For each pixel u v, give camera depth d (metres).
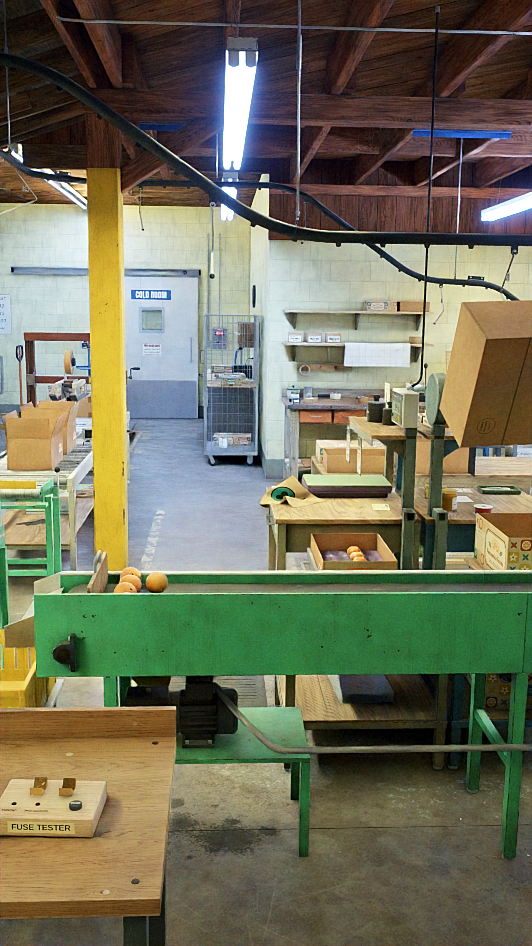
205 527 7.205
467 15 4.492
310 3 4.342
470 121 5.165
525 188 8.998
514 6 3.804
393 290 9.054
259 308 10.897
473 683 3.212
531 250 9.052
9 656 3.164
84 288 13.947
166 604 2.659
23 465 5.752
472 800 3.223
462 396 3.357
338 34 4.772
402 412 3.779
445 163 7.648
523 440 3.431
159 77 5.769
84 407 8.526
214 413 9.893
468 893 2.706
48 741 1.785
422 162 8.504
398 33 4.795
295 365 9.139
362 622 2.701
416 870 2.815
